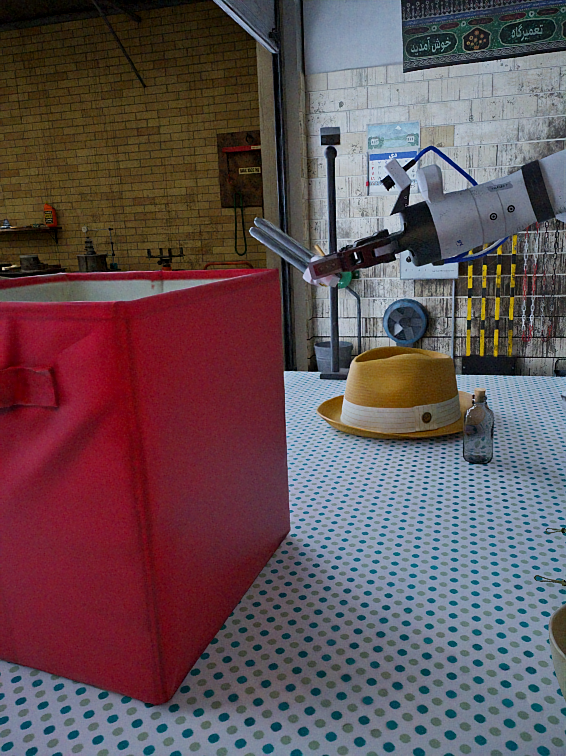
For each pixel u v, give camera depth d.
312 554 0.630
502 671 0.455
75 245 6.170
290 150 4.296
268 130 4.301
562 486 0.763
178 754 0.395
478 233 0.733
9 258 6.400
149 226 5.920
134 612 0.416
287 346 4.640
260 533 0.585
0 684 0.464
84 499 0.408
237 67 5.360
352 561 0.613
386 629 0.508
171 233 5.880
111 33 5.570
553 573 0.577
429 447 0.915
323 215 4.462
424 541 0.646
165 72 5.530
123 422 0.381
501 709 0.420
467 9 3.918
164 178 5.768
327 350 4.374
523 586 0.559
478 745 0.392
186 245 5.870
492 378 1.298
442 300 4.391
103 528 0.408
